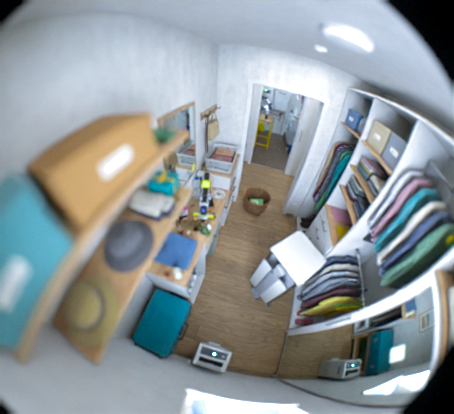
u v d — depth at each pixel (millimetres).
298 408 343
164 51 671
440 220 211
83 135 358
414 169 445
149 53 585
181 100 1090
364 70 552
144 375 527
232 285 2010
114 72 476
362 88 946
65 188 269
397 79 278
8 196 160
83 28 212
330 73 1047
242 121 1954
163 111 940
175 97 1001
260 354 1394
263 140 5017
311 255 1325
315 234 1719
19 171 279
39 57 156
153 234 773
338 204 1555
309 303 1380
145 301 1405
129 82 583
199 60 1074
